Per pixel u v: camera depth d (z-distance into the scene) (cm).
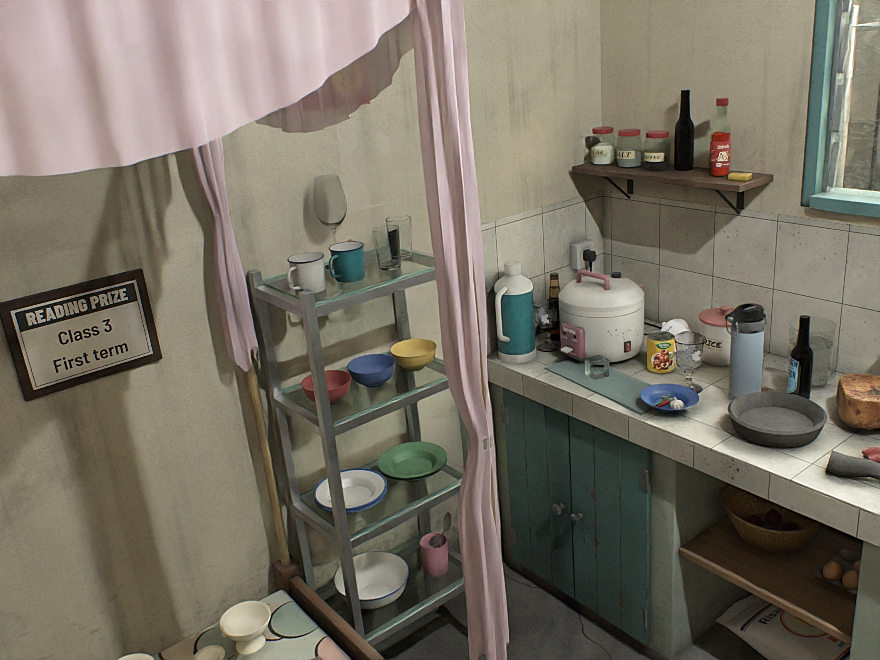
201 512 206.4
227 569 215.2
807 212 218.7
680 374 231.6
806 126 213.0
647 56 244.3
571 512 245.0
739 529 215.4
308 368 216.5
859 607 177.2
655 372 233.7
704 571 230.7
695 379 227.8
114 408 186.1
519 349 246.7
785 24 208.9
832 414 202.9
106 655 199.2
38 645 187.9
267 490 217.4
